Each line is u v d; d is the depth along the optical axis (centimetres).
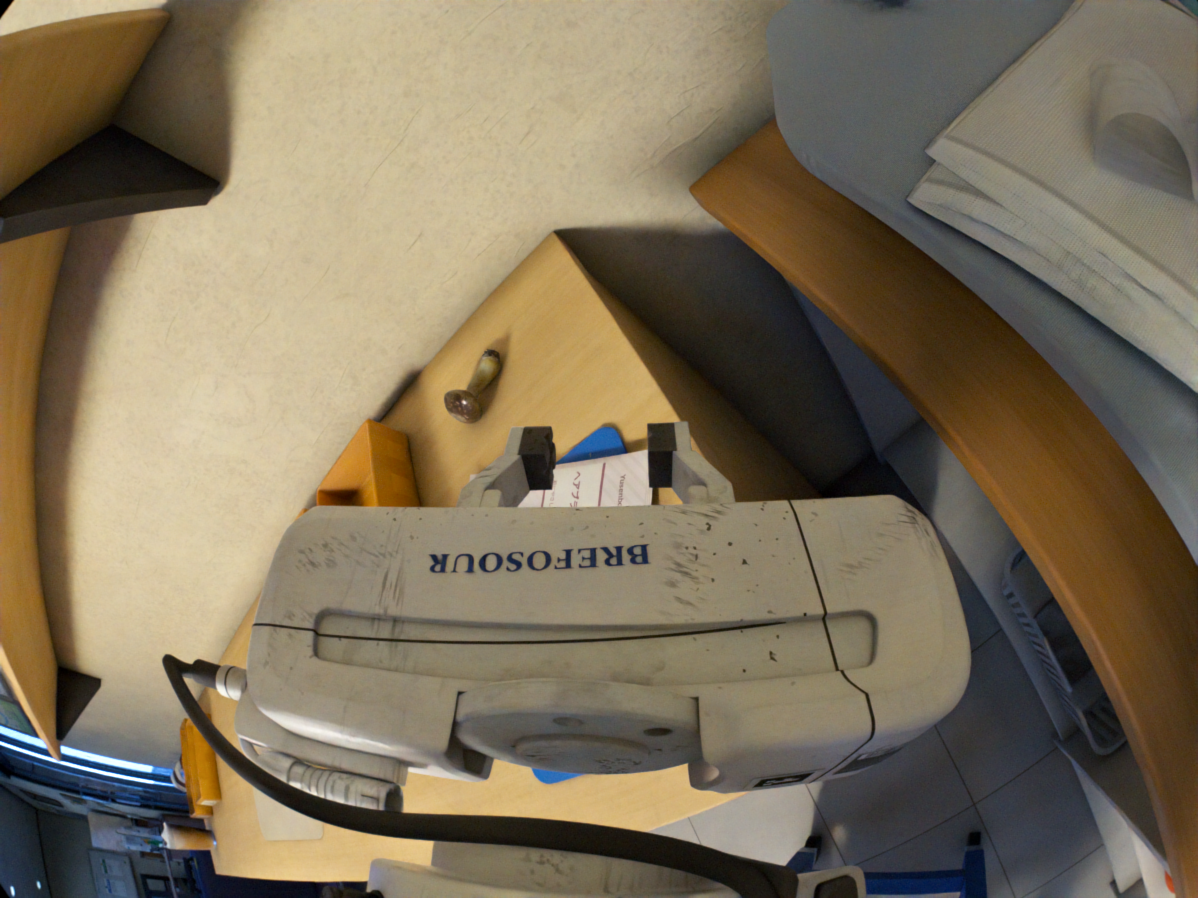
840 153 21.0
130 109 18.3
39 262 17.3
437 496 39.6
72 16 9.0
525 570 12.8
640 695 9.2
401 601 12.3
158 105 19.6
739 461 40.6
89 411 32.4
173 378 36.0
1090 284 11.6
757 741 8.3
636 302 52.1
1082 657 55.3
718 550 12.9
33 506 32.6
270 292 35.6
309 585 12.6
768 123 38.0
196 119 22.3
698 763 11.6
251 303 35.4
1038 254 13.4
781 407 76.9
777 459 71.5
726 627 11.5
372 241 36.8
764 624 11.5
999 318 22.4
